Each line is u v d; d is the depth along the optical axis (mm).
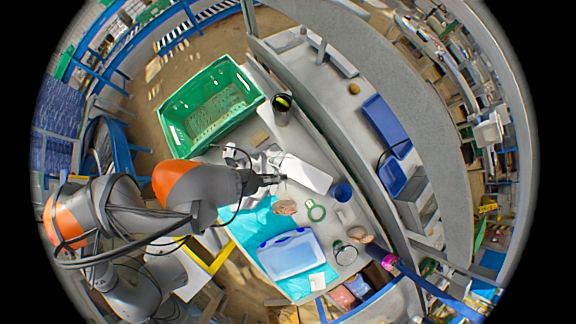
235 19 1669
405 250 434
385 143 529
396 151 536
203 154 590
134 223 156
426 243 483
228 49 1570
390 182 523
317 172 552
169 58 1592
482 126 524
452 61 668
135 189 197
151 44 1695
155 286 289
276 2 251
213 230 1015
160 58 1606
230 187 305
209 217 242
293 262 498
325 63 576
